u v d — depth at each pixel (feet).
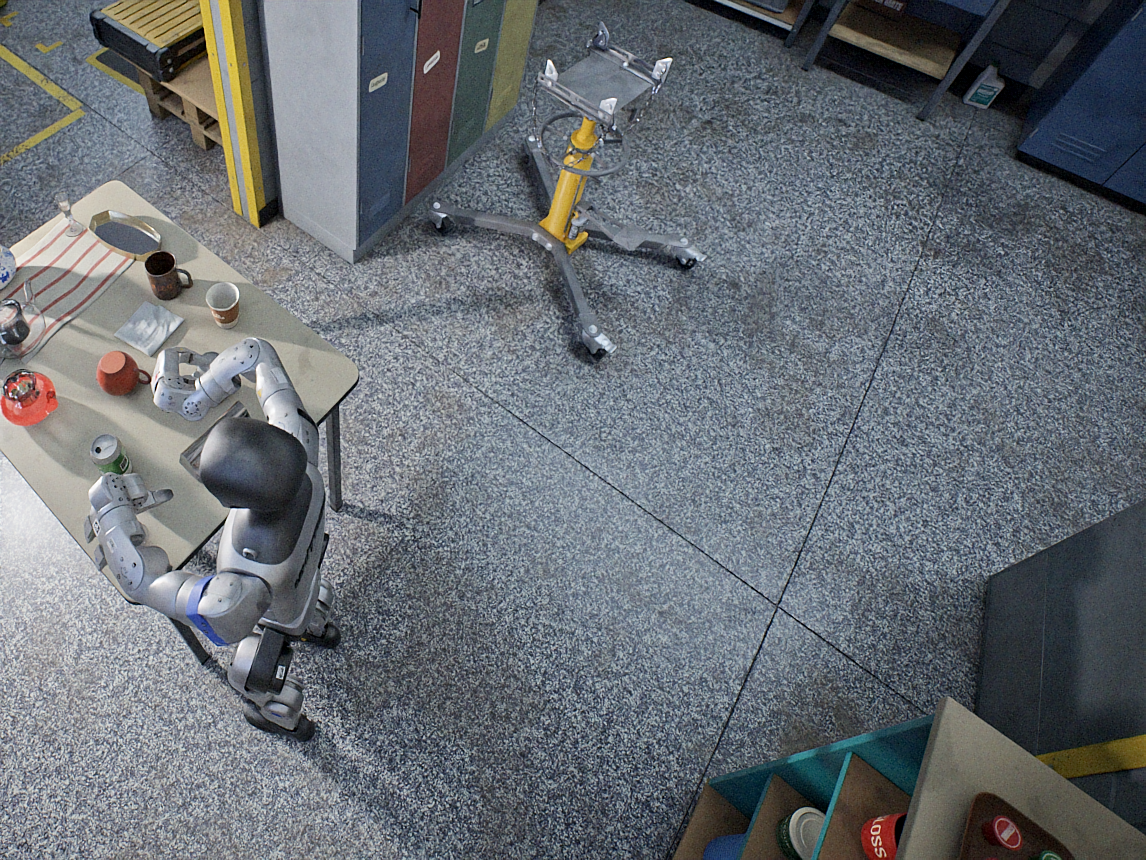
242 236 9.666
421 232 9.707
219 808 5.706
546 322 8.771
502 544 7.073
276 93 8.290
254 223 9.756
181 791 5.778
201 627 3.228
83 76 11.976
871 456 7.624
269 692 4.606
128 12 9.615
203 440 4.703
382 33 7.113
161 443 5.074
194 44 9.515
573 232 9.010
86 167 10.545
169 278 5.685
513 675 6.328
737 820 5.439
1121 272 9.271
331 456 6.377
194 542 4.633
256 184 9.203
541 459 7.642
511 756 5.933
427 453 7.693
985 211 9.994
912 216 9.924
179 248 6.231
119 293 5.921
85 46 12.541
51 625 6.585
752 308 8.899
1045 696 5.373
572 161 8.383
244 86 8.084
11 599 6.727
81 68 12.122
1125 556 5.279
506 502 7.345
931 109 11.093
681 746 5.960
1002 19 11.204
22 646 6.466
